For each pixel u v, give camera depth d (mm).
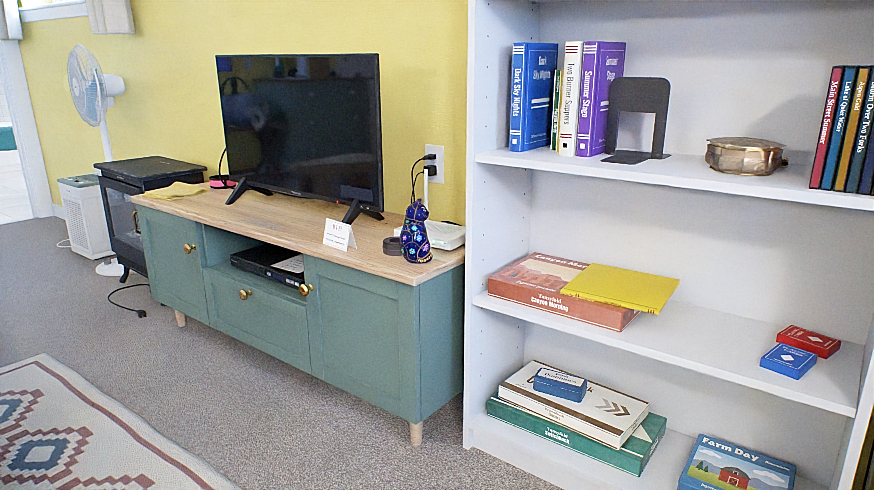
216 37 2257
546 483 1396
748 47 1148
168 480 1401
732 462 1270
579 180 1439
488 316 1468
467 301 1391
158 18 2475
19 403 1720
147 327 2214
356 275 1419
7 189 4558
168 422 1636
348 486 1389
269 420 1643
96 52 2896
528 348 1664
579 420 1347
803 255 1178
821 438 1243
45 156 3659
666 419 1417
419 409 1419
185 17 2352
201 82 2396
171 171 2282
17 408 1696
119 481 1402
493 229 1408
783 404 1273
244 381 1842
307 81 1652
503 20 1274
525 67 1244
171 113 2601
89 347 2062
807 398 985
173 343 2089
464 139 1656
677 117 1261
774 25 1112
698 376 1376
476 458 1484
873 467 1136
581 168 1134
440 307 1408
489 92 1283
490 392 1555
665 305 1338
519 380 1511
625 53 1296
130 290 2567
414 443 1530
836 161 900
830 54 1071
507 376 1620
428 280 1347
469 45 1214
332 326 1543
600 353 1523
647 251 1377
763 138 1171
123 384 1828
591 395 1443
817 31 1074
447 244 1443
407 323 1349
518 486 1387
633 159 1192
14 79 3489
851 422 1018
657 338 1181
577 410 1382
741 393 1323
